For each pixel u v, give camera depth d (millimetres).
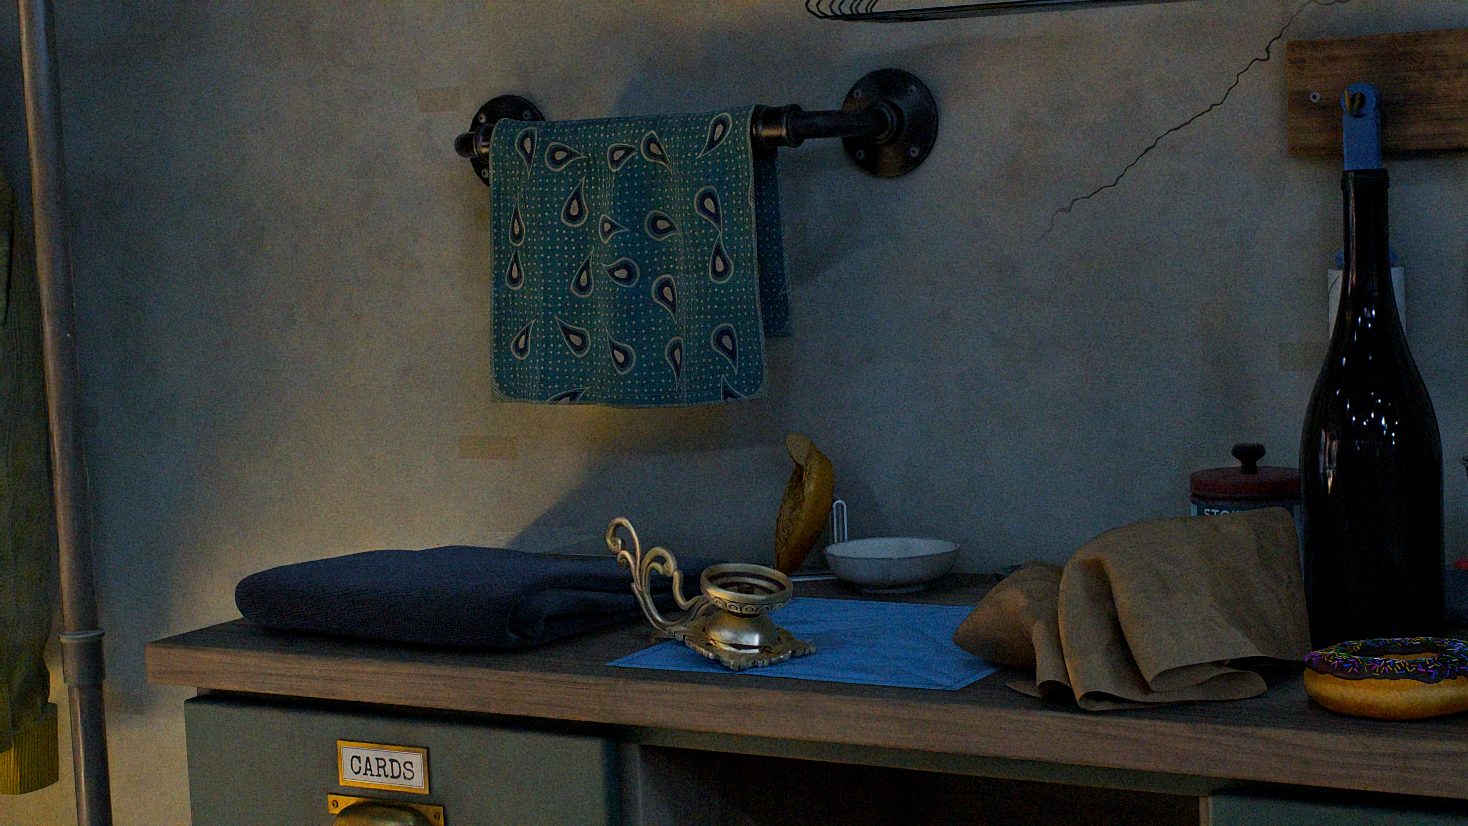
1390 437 1497
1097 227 1818
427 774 1655
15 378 2259
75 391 1918
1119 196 1807
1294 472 1691
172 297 2293
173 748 2355
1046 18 1821
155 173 2287
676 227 1891
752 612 1567
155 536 2337
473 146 1972
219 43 2231
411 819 1654
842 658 1583
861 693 1479
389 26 2131
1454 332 1694
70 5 2319
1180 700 1402
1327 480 1513
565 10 2036
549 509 2100
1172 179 1785
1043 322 1848
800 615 1745
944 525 1909
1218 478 1677
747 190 1848
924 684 1492
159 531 2334
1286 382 1758
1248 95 1749
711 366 1870
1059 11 1815
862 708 1468
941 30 1865
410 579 1706
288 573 1764
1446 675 1334
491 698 1609
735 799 1701
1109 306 1820
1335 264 1730
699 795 1660
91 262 2341
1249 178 1755
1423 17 1681
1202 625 1412
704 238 1866
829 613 1747
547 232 1940
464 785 1641
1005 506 1881
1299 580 1500
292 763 1717
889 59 1890
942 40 1865
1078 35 1809
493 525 2132
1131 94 1793
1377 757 1311
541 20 2050
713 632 1584
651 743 1585
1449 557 1712
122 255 2320
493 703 1609
